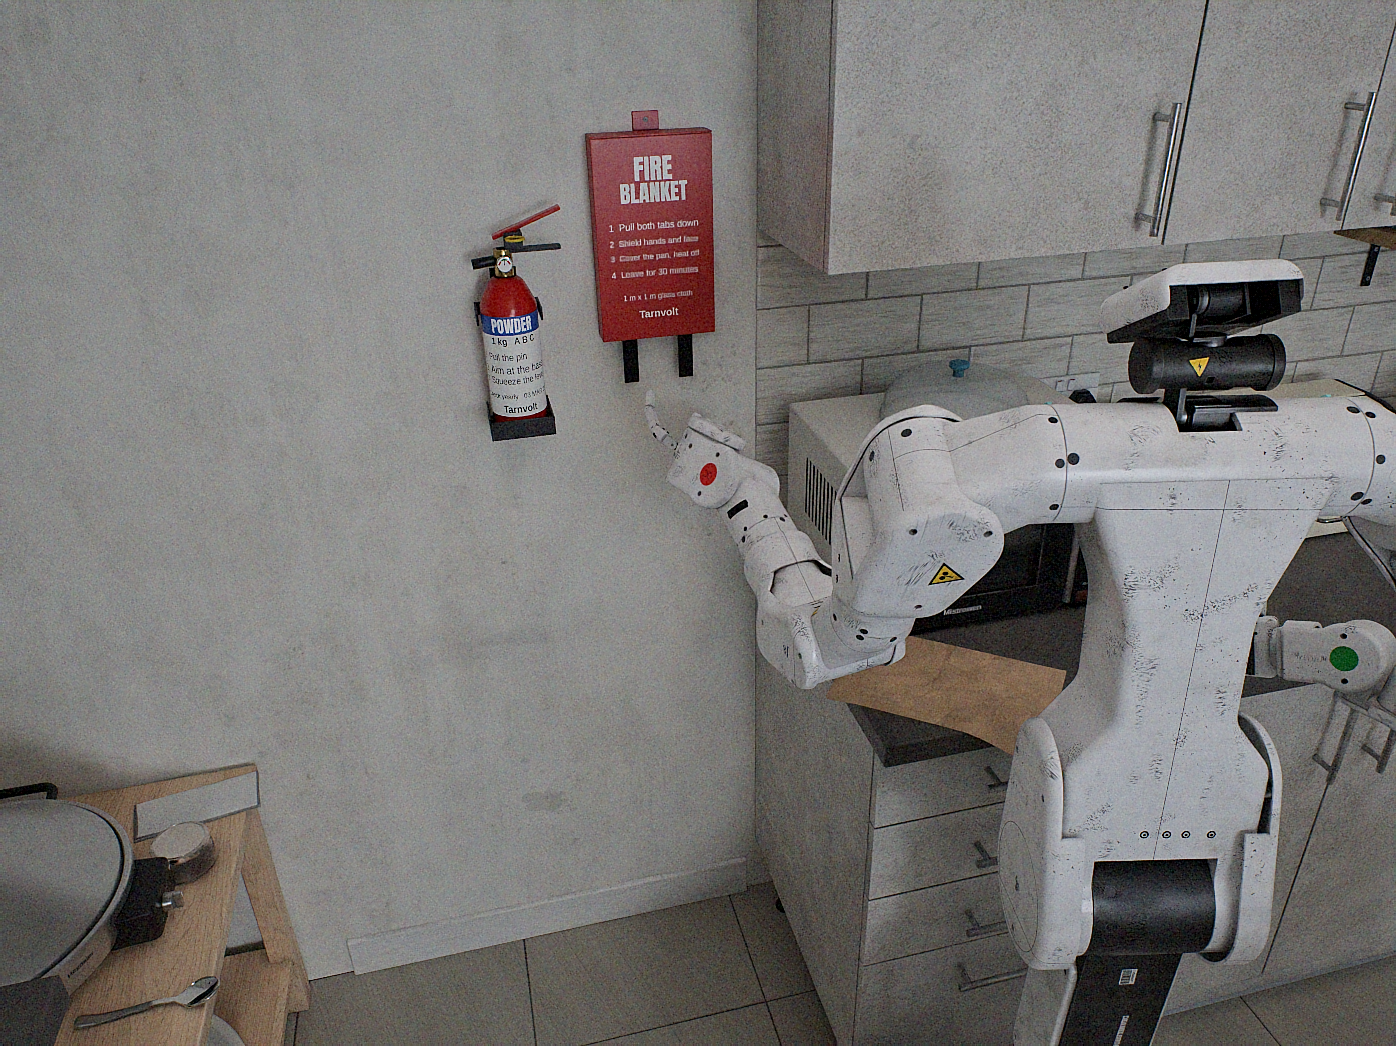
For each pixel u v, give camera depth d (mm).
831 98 1239
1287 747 1588
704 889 2227
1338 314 1955
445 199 1476
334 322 1515
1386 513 850
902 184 1298
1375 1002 1986
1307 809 1674
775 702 1880
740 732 2069
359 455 1616
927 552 850
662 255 1545
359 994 2054
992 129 1295
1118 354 1872
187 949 1461
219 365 1503
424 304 1535
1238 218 1441
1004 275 1742
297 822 1902
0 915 1323
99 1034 1344
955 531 833
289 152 1400
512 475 1695
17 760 1708
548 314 1588
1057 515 849
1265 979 2004
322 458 1603
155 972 1427
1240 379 829
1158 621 871
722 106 1512
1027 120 1300
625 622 1881
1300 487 828
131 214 1387
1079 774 926
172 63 1321
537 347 1528
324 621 1731
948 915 1569
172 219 1402
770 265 1633
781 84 1403
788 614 1084
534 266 1550
